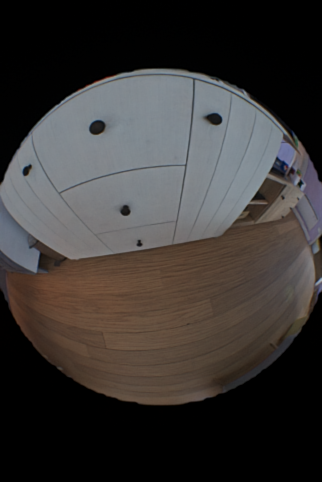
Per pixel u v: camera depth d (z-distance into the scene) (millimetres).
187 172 277
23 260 371
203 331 497
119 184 274
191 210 436
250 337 403
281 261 673
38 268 536
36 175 137
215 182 318
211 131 168
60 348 293
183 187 326
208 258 738
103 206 330
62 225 346
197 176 292
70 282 636
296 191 399
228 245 784
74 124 93
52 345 265
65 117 60
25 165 79
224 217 526
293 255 681
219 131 165
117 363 362
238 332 452
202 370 323
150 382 273
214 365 333
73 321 487
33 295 497
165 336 495
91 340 436
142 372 335
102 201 311
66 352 293
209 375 276
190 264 721
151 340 481
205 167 265
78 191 251
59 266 655
